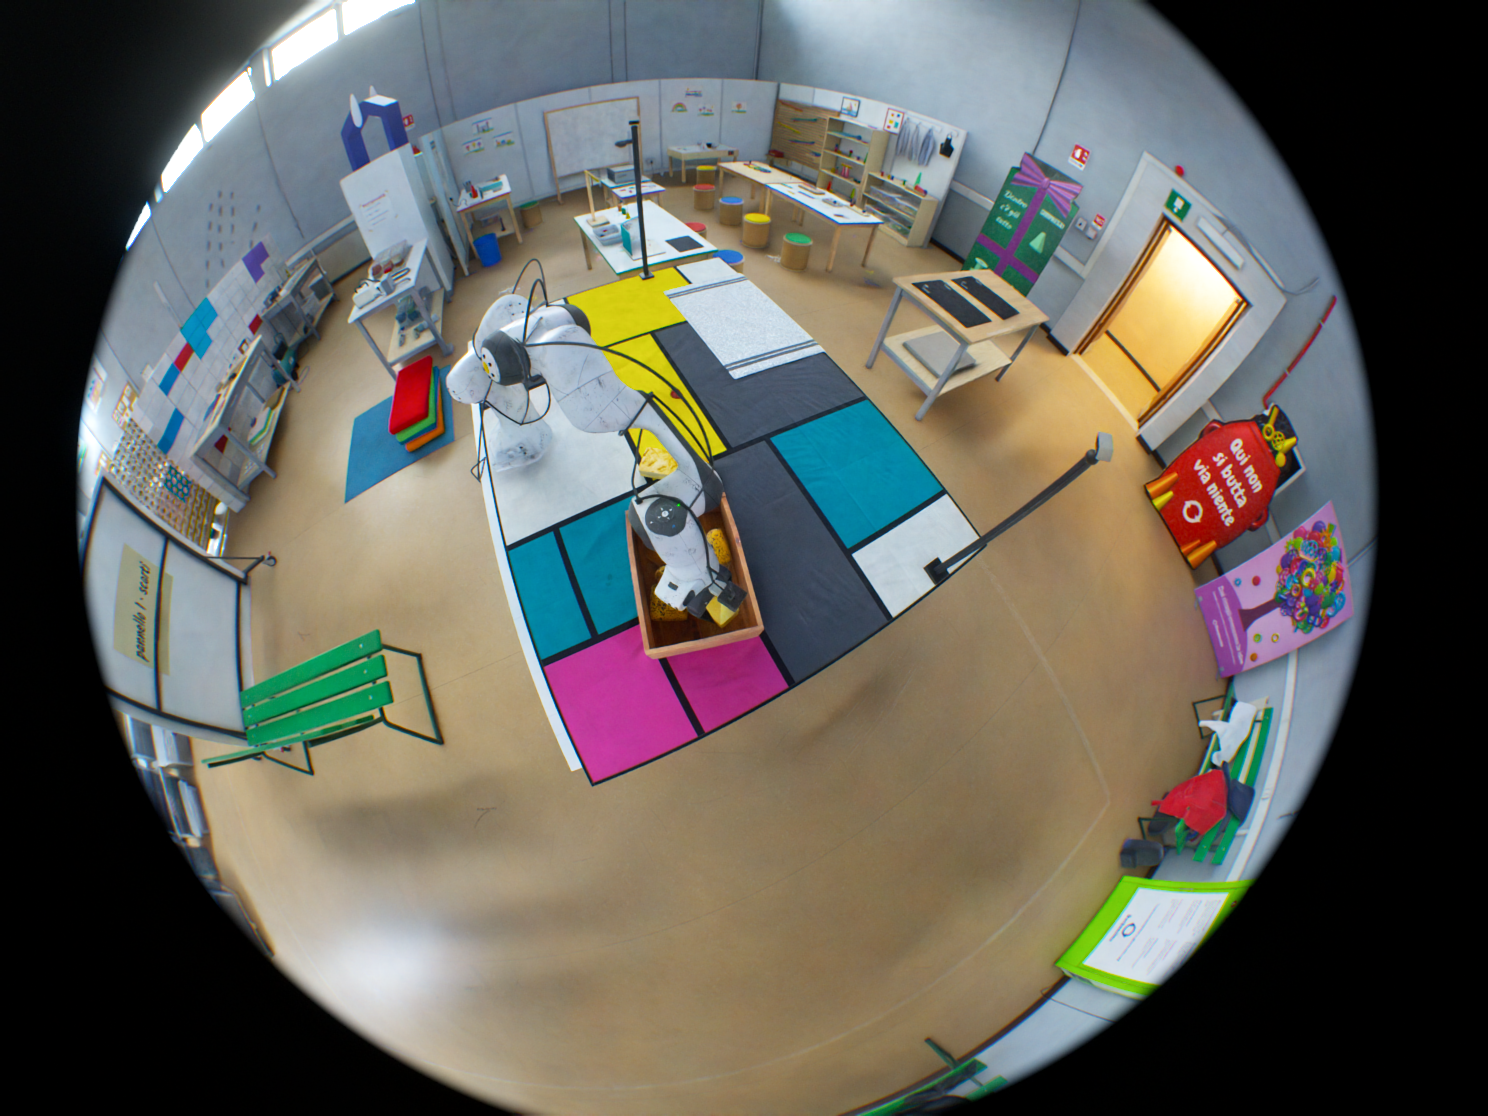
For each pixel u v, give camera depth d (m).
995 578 1.844
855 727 1.475
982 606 1.763
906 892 1.040
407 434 1.939
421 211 2.192
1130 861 0.713
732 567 0.929
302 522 1.725
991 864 1.054
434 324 2.291
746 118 4.487
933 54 2.100
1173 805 0.723
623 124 3.709
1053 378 2.865
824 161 4.205
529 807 1.203
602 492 1.020
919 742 1.430
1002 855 1.071
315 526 1.727
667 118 4.048
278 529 1.665
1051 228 2.180
